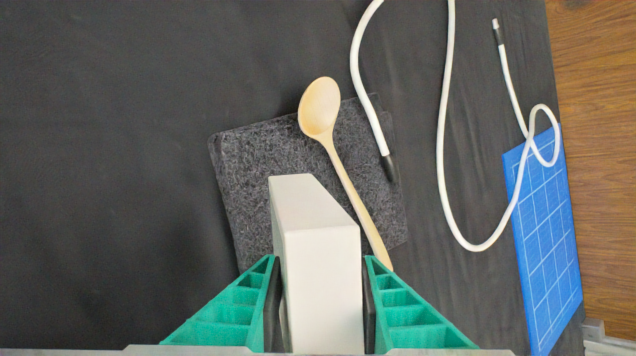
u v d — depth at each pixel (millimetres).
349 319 117
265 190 277
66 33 213
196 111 260
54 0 210
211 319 113
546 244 633
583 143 690
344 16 353
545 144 645
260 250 273
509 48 575
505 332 536
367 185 348
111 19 228
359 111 352
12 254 195
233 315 113
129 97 233
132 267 231
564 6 658
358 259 115
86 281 215
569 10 655
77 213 213
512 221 559
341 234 113
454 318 454
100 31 224
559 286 665
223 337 104
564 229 689
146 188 237
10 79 196
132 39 235
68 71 213
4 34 195
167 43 248
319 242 112
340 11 350
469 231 483
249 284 131
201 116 262
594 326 726
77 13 216
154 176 241
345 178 320
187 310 251
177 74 252
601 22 632
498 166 539
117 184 227
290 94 311
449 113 462
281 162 288
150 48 242
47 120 206
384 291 120
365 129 346
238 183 265
